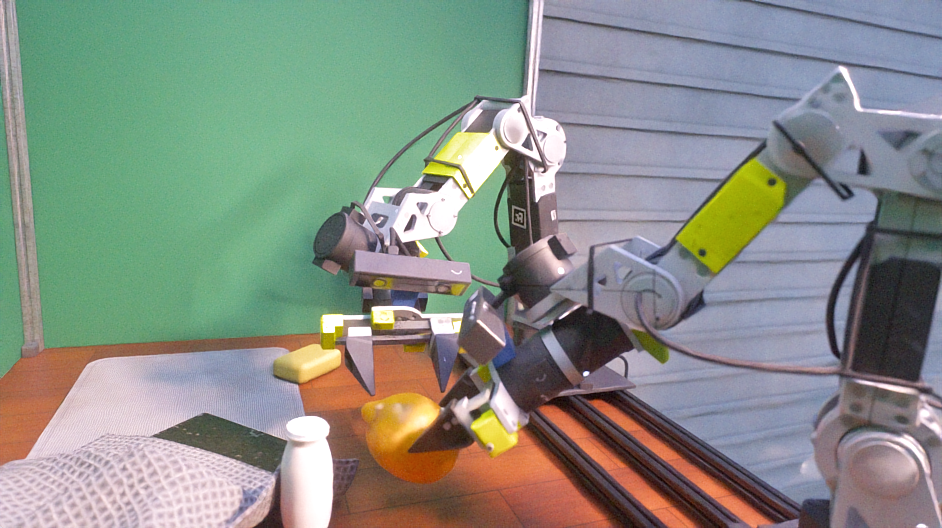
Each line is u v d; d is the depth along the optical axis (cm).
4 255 83.4
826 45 168.2
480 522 56.4
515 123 73.8
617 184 151.4
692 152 158.2
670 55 149.6
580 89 142.2
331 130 102.1
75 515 46.3
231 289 101.4
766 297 178.2
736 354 179.2
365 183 105.9
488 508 58.7
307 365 84.9
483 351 46.5
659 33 146.9
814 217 179.0
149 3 89.2
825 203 180.6
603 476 62.3
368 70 102.3
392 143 106.2
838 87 37.3
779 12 159.7
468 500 59.8
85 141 89.7
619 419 80.1
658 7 145.6
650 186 155.3
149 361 90.0
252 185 99.3
